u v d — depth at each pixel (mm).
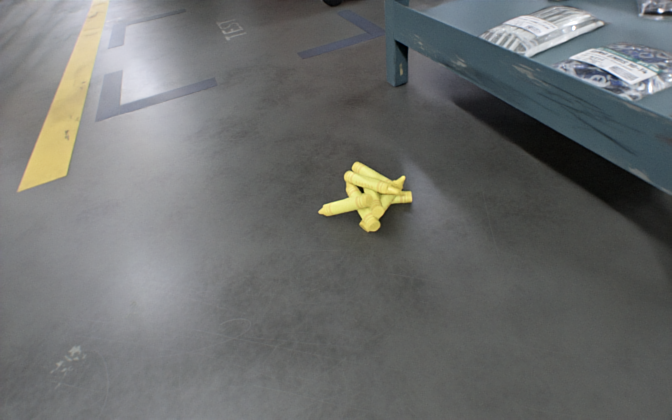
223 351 359
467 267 403
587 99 360
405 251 428
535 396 304
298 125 663
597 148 369
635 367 312
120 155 647
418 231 448
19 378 360
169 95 813
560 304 361
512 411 297
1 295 439
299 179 547
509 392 308
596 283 374
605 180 482
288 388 327
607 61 403
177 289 420
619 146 347
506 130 588
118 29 1255
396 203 488
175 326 385
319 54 906
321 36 1002
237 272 429
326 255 435
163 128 705
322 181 538
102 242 489
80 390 345
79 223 522
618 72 386
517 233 431
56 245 493
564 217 442
